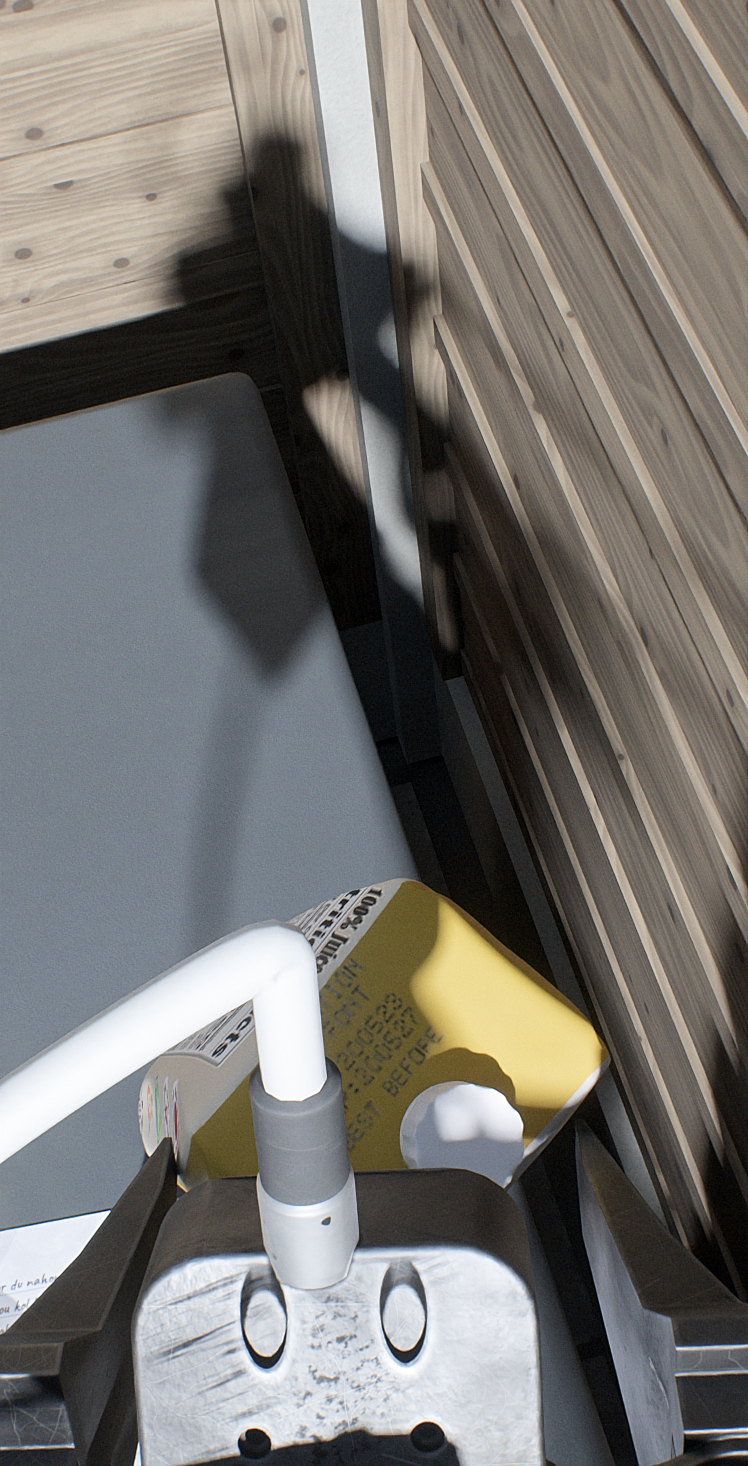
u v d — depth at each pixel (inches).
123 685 35.04
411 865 32.67
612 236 27.17
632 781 36.24
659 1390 12.76
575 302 31.02
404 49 37.76
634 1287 13.13
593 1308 50.79
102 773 34.01
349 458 50.23
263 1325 9.07
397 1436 9.06
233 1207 9.48
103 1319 13.12
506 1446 9.05
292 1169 8.51
